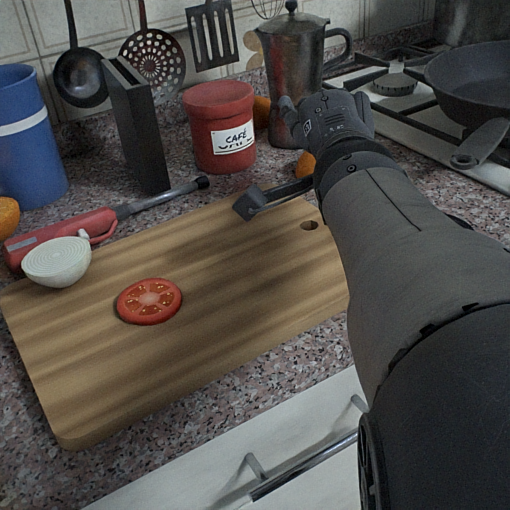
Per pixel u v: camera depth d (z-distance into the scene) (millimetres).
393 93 937
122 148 862
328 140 533
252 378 487
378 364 185
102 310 556
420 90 943
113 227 679
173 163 840
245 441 536
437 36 1009
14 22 788
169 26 897
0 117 689
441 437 125
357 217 331
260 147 855
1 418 479
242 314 531
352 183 397
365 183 380
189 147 880
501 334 134
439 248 216
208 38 939
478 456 117
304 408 558
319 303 532
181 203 742
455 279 187
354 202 359
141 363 492
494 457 115
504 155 738
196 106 737
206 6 854
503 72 837
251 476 570
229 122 749
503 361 127
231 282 571
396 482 131
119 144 916
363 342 209
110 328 533
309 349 508
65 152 891
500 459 115
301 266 581
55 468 434
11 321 556
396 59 1091
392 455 135
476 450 118
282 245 614
